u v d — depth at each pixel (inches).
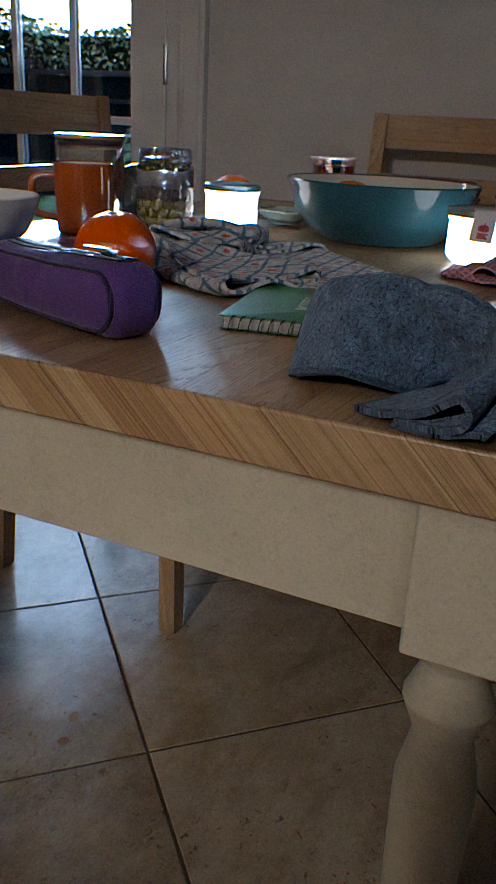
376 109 80.73
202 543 23.63
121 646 60.16
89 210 44.11
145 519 24.28
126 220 30.19
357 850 44.26
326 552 21.88
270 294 29.86
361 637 62.69
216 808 46.49
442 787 21.94
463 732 21.09
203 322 27.29
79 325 24.79
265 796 47.49
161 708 54.09
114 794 47.07
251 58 84.53
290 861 43.39
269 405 19.66
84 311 24.21
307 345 21.29
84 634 61.33
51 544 73.79
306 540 22.04
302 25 81.29
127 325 24.16
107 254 24.53
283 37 82.46
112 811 45.92
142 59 89.95
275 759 50.28
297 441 19.40
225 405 19.96
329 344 20.51
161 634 61.79
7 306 28.09
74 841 43.91
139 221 30.62
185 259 35.60
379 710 54.96
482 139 73.94
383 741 52.21
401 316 20.30
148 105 91.36
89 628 62.07
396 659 60.32
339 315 20.59
